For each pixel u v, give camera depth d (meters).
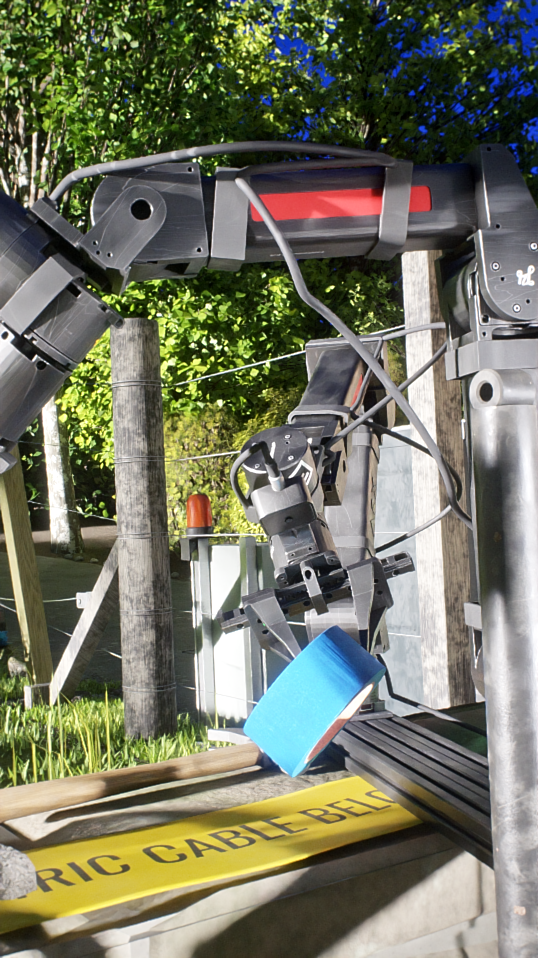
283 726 0.777
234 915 0.730
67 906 0.713
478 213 0.708
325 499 1.014
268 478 0.915
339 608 1.127
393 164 0.684
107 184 0.657
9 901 0.728
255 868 0.772
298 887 0.762
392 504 3.033
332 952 0.773
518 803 0.527
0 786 2.613
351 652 0.799
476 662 0.747
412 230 0.701
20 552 3.812
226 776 1.053
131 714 3.054
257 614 0.882
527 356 0.710
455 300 0.739
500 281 0.694
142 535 3.055
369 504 1.186
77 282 0.667
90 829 0.895
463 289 0.723
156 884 0.748
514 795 0.528
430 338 2.088
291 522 0.887
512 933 0.529
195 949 0.712
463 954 0.867
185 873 0.768
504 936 0.533
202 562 3.613
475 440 0.544
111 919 0.725
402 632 3.010
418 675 2.957
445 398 2.101
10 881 0.727
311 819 0.887
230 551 3.514
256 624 0.898
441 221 0.704
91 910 0.743
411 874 0.818
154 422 3.086
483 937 0.883
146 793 1.003
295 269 0.667
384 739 1.041
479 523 0.543
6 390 0.657
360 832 0.846
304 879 0.769
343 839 0.830
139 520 3.055
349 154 0.669
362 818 0.884
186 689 7.389
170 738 3.060
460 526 2.106
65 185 0.663
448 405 2.104
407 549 2.984
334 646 0.796
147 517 3.058
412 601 2.971
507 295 0.695
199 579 3.606
